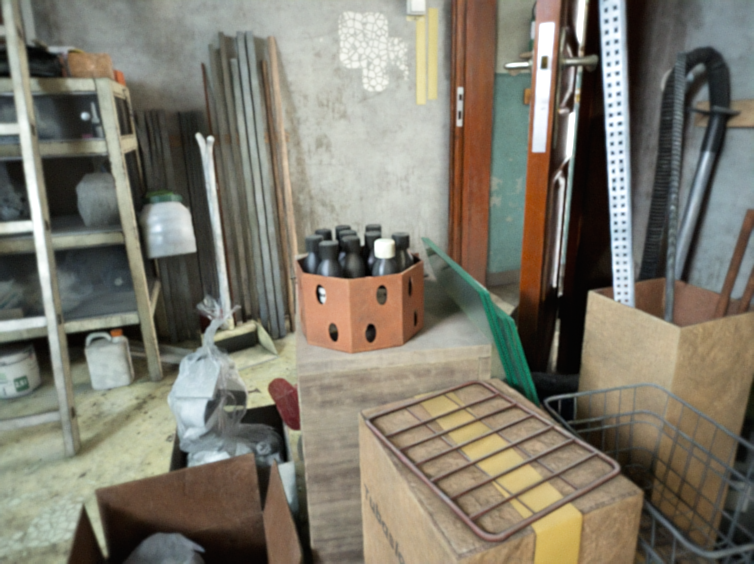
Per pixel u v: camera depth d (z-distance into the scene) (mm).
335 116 2374
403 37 2370
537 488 474
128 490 892
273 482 934
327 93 2333
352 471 735
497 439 547
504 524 434
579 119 1685
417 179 2592
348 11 2263
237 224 2371
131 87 2082
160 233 1824
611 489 471
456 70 2456
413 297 721
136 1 2005
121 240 1765
